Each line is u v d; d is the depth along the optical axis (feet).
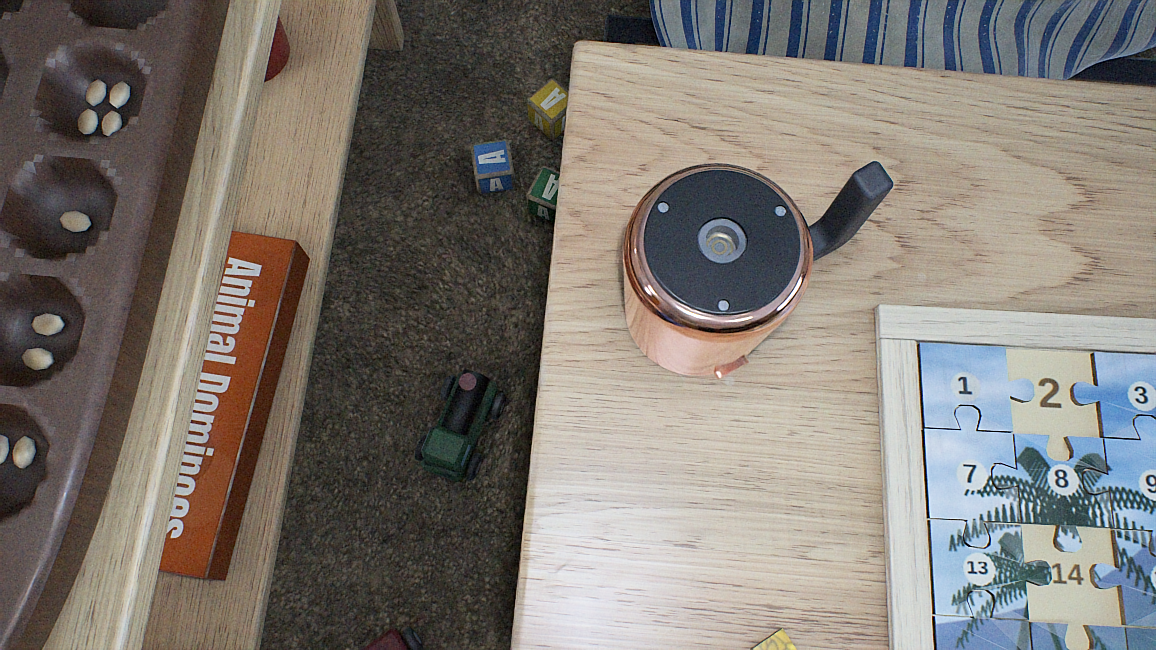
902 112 1.905
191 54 1.880
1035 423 1.700
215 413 2.569
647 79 1.924
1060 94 1.921
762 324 1.432
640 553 1.640
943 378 1.708
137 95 1.905
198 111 1.932
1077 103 1.915
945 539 1.622
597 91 1.914
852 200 1.623
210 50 1.964
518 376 3.273
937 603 1.590
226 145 1.965
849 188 1.615
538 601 1.614
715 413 1.715
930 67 3.376
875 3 3.382
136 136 1.804
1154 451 1.671
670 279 1.431
